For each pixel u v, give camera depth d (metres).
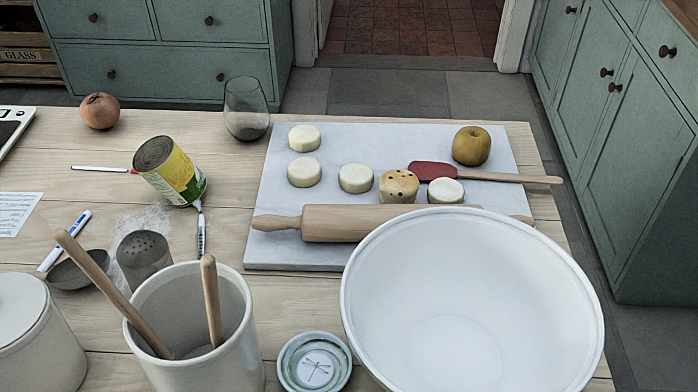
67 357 0.651
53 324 0.619
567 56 2.277
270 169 0.967
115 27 2.336
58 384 0.648
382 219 0.800
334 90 2.814
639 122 1.656
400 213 0.804
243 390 0.612
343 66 2.991
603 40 1.940
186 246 0.861
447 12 3.492
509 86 2.839
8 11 2.829
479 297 0.752
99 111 1.038
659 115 1.542
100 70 2.487
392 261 0.728
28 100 2.750
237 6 2.239
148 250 0.695
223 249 0.857
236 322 0.679
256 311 0.771
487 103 2.724
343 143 1.022
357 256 0.674
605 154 1.887
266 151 1.039
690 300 1.795
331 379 0.685
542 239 0.688
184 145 1.053
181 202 0.909
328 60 3.040
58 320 0.633
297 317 0.763
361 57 3.064
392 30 3.308
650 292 1.747
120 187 0.964
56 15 2.314
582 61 2.129
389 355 0.691
